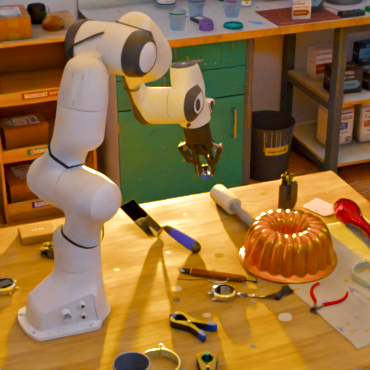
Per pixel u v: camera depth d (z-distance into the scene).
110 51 1.914
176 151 4.203
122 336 2.060
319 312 2.138
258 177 4.660
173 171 4.245
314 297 2.180
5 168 4.423
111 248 2.413
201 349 2.015
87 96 1.886
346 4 4.404
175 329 2.083
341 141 4.772
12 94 4.003
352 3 4.408
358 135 4.802
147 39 1.915
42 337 2.044
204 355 1.970
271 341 2.040
